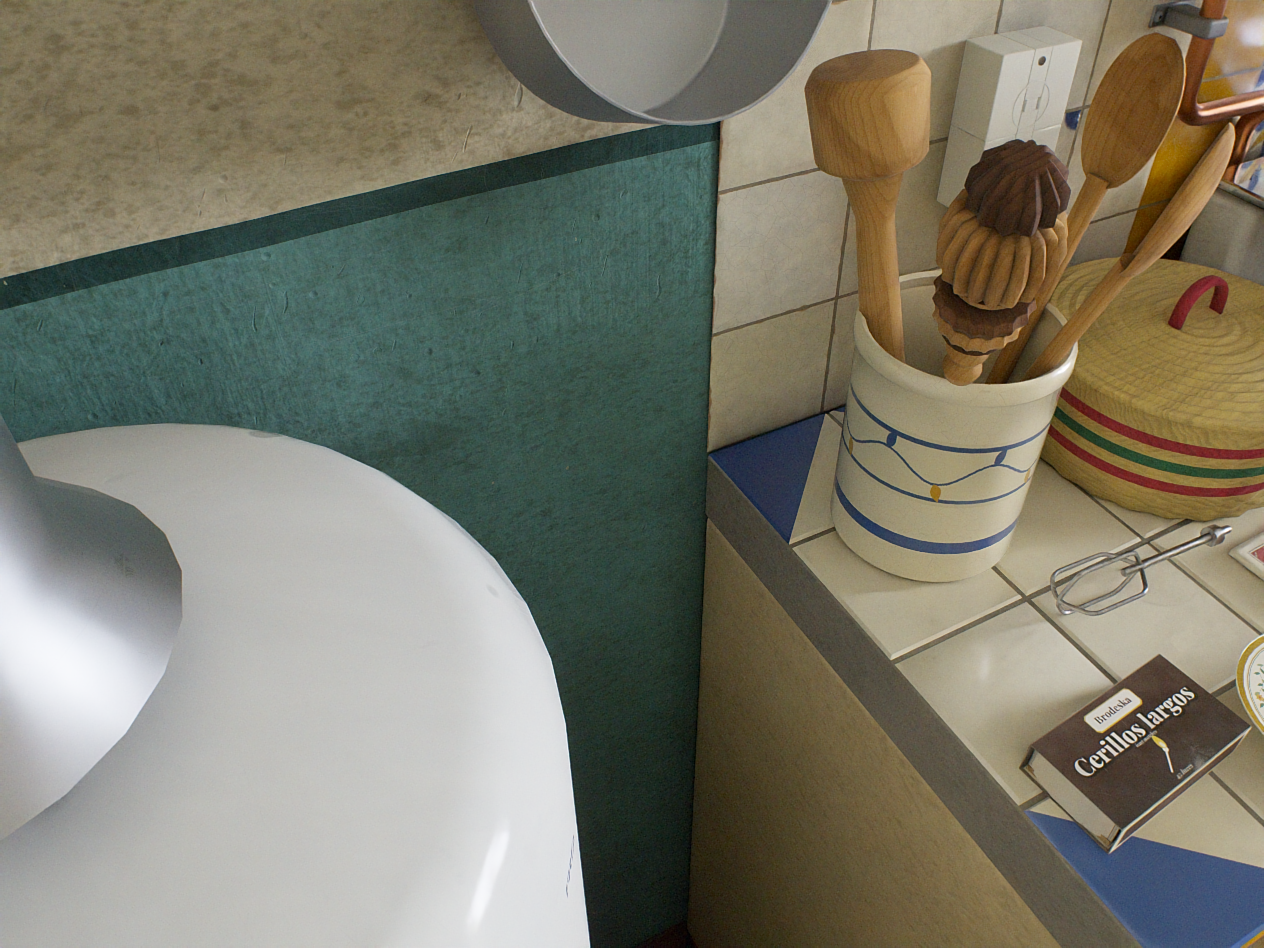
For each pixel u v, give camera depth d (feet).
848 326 2.419
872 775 2.185
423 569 1.118
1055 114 2.152
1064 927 1.694
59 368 1.595
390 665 1.001
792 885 2.865
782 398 2.464
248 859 0.830
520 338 1.995
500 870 0.892
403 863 0.851
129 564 0.902
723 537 2.536
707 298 2.162
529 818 0.950
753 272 2.171
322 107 1.548
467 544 1.211
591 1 1.543
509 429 2.123
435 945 0.818
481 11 1.444
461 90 1.636
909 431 1.880
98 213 1.483
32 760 0.759
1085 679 1.916
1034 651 1.971
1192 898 1.576
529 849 0.933
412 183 1.694
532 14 1.256
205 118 1.476
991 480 1.914
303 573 1.082
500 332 1.963
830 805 2.443
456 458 2.102
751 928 3.363
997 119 2.079
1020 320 1.528
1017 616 2.041
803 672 2.345
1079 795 1.653
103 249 1.518
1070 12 2.143
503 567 2.368
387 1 1.498
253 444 1.292
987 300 1.449
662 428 2.338
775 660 2.471
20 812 0.749
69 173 1.431
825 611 2.147
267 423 1.840
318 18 1.466
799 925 2.918
